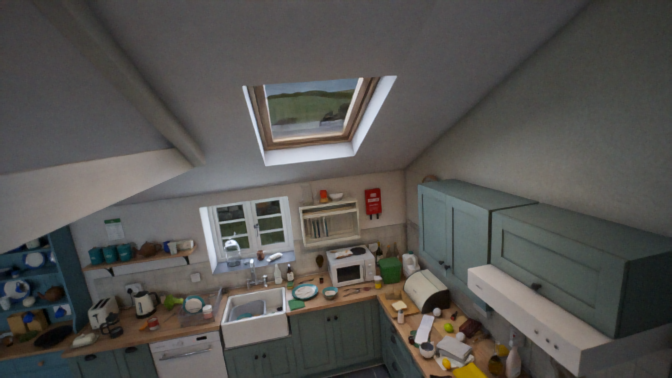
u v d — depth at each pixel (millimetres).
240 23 995
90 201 853
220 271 3085
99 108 1303
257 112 1834
